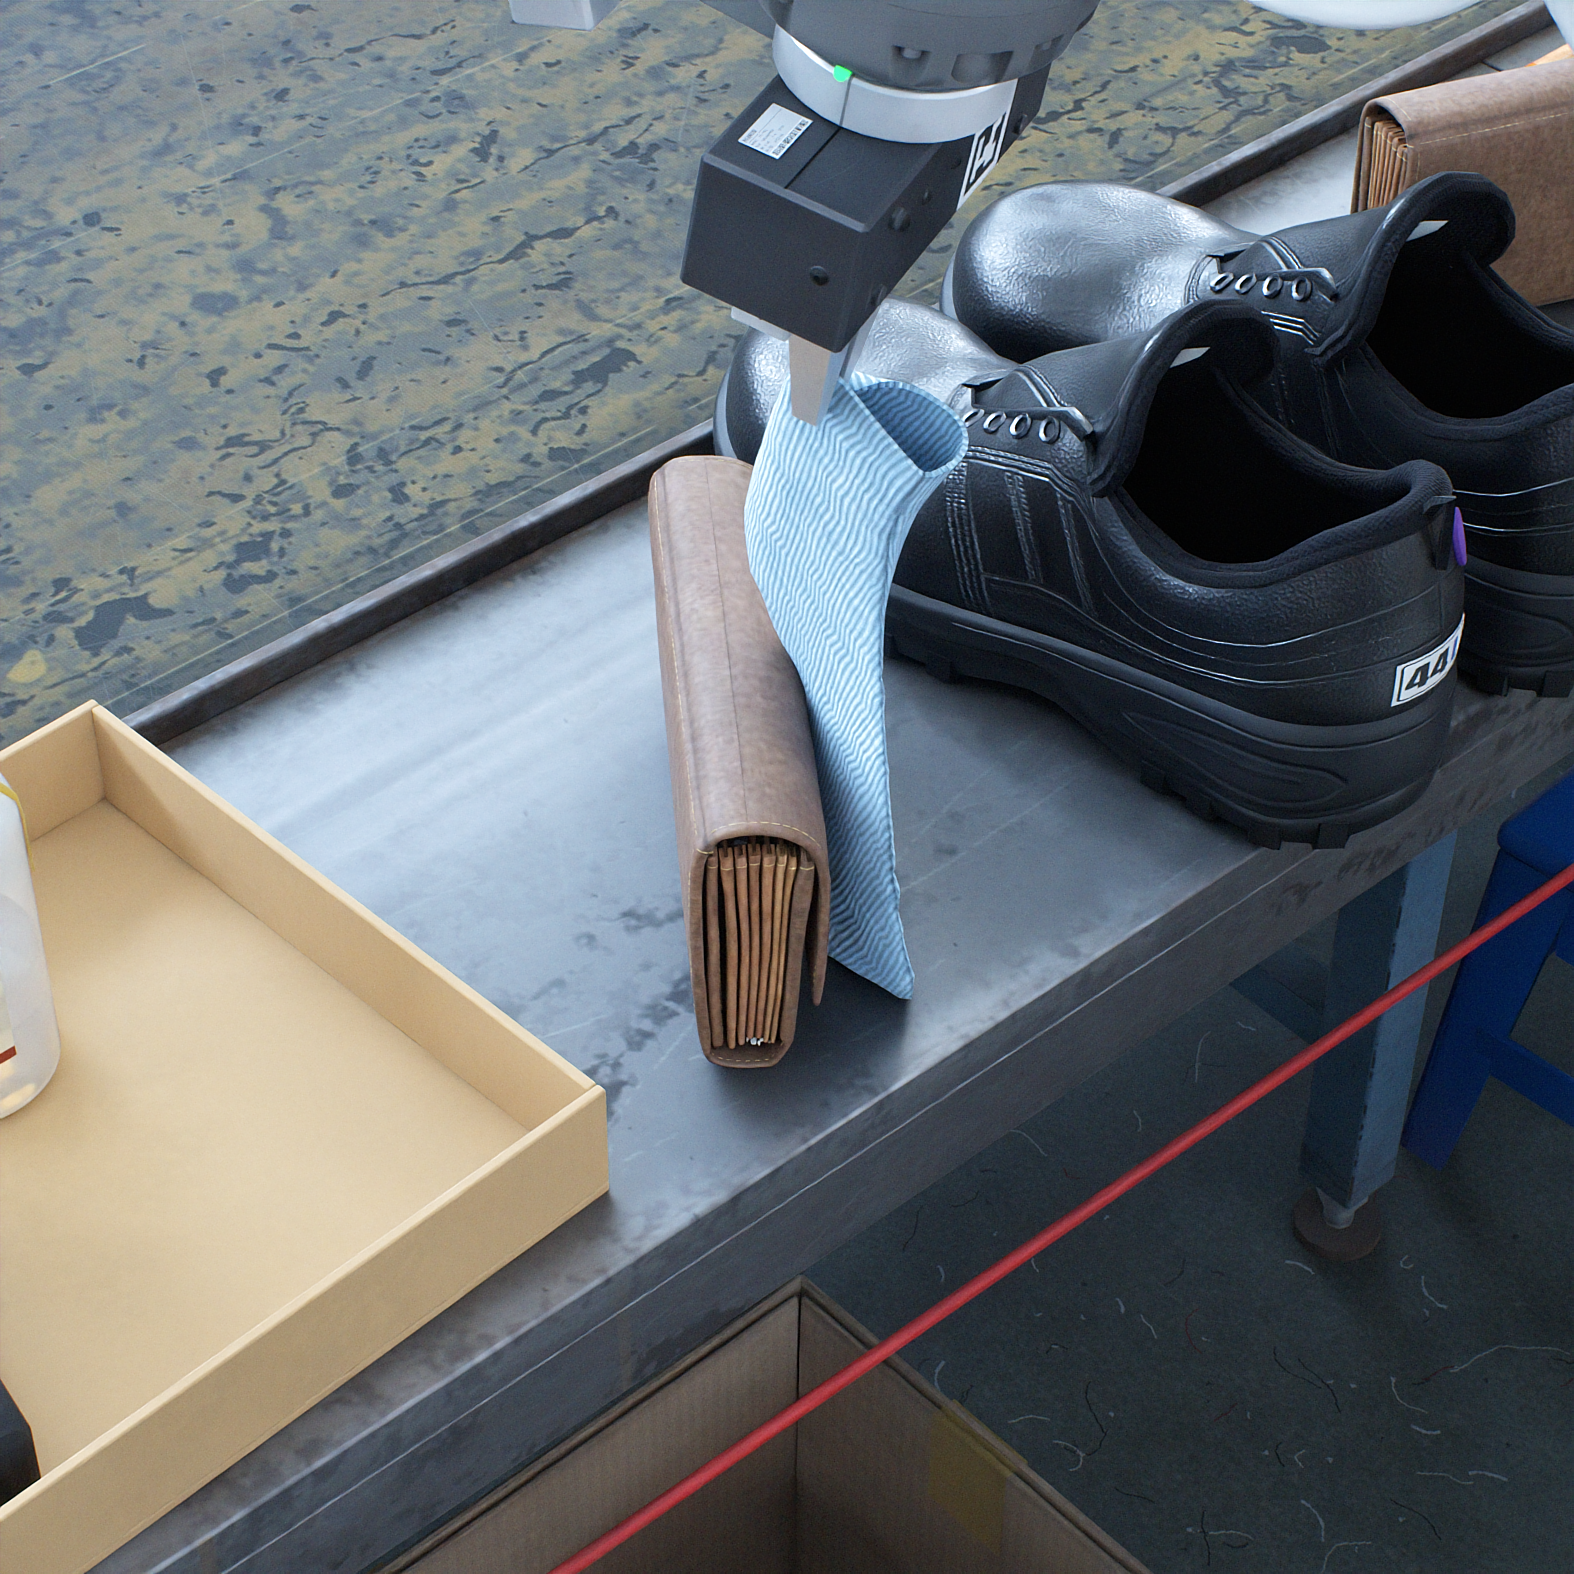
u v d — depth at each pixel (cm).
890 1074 113.1
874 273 93.3
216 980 115.3
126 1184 108.9
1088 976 117.5
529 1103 109.7
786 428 105.4
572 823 121.6
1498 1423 196.7
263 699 126.1
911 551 124.7
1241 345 120.2
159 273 145.5
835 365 101.5
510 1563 163.3
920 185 93.5
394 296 144.5
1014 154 152.8
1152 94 156.5
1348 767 117.7
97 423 138.0
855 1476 173.4
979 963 116.8
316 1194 108.7
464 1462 107.0
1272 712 117.1
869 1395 168.4
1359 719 116.8
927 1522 169.8
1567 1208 208.2
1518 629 124.4
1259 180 151.5
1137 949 118.8
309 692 126.4
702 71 157.5
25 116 154.2
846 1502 175.5
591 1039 114.1
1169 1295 203.1
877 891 111.4
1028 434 119.8
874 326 130.2
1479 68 158.4
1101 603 119.9
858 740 109.4
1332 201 150.4
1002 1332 201.0
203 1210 108.1
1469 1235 206.6
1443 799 128.5
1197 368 121.6
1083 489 118.4
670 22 160.6
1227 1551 190.2
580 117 154.6
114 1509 98.4
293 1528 102.6
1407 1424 196.6
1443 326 131.4
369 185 150.5
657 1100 112.2
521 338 142.5
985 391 125.7
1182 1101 214.1
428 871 119.8
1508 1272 204.6
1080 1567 160.5
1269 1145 211.6
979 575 123.1
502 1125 110.8
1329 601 114.0
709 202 92.4
